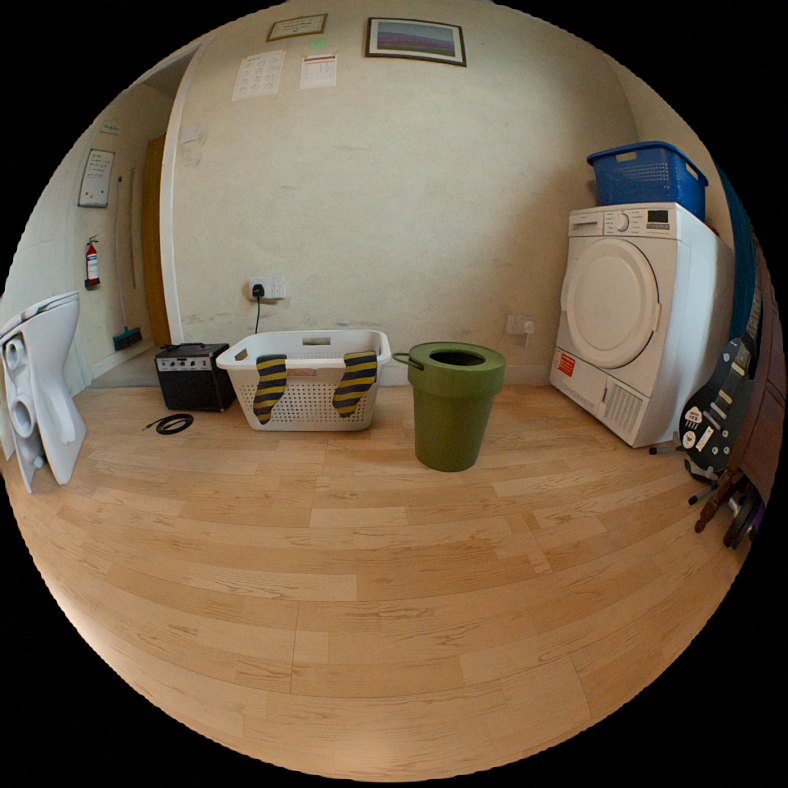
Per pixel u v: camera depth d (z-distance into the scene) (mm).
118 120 840
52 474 565
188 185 924
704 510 439
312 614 416
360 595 459
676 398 766
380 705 270
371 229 1091
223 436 921
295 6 479
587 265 984
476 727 219
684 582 341
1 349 305
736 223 422
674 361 704
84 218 1029
